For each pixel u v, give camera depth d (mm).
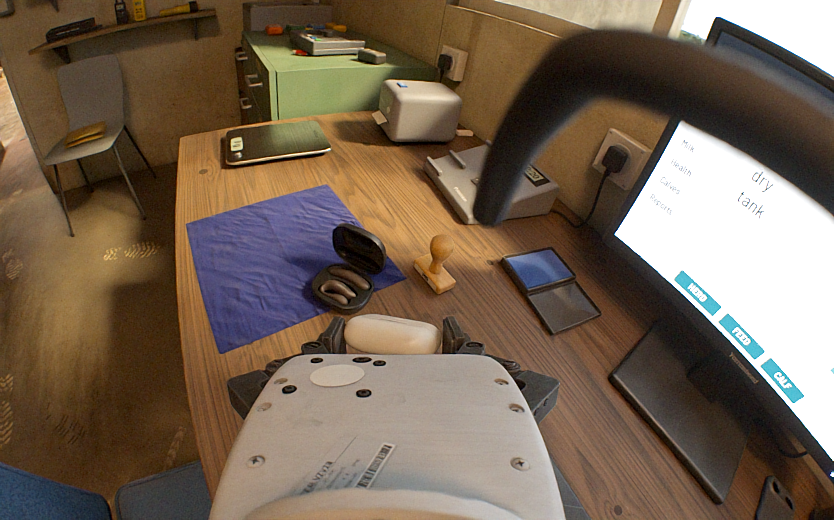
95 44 1204
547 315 445
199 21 1446
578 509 251
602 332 438
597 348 416
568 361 397
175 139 1828
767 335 246
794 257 210
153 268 1293
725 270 283
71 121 1257
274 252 465
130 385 916
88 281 1169
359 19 1280
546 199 598
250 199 548
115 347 997
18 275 1086
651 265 367
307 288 428
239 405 130
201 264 429
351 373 121
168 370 991
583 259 553
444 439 81
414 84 724
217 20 1494
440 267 450
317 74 791
